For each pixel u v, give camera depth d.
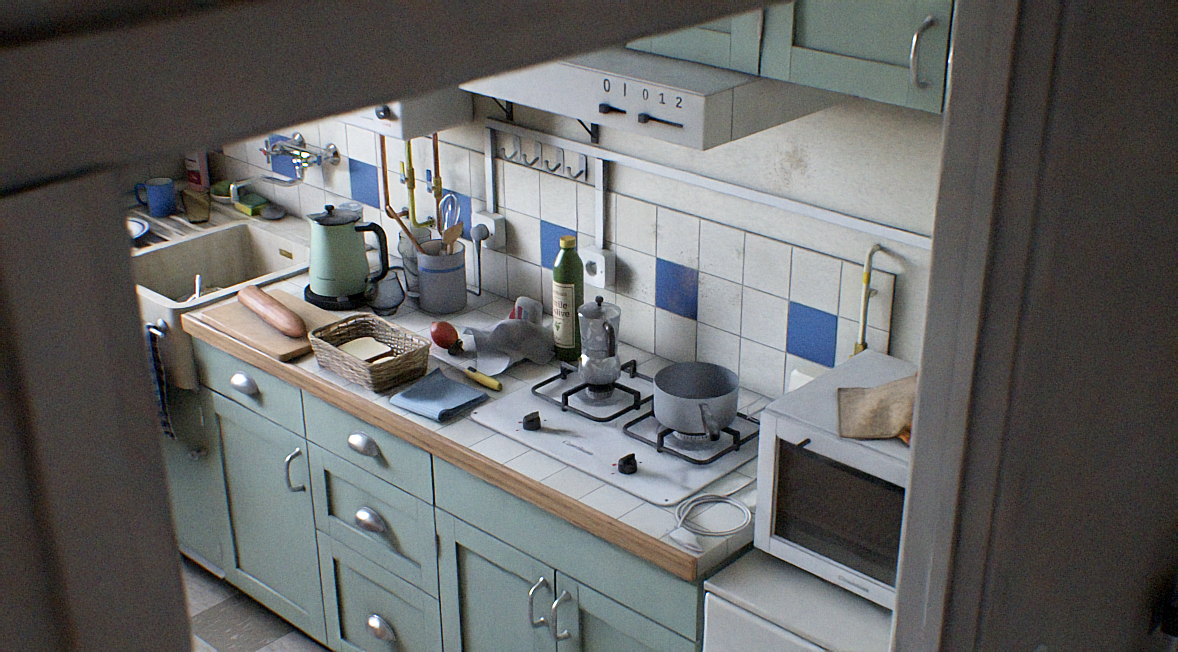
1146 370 1.810
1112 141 1.515
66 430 0.664
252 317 3.388
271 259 3.966
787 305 2.934
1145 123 1.568
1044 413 1.555
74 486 0.676
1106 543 1.895
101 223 0.649
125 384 0.683
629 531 2.580
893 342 2.793
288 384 3.258
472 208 3.514
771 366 3.018
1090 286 1.588
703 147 2.354
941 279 1.510
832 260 2.819
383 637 3.298
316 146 3.877
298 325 3.259
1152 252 1.702
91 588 0.700
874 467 2.300
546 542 2.794
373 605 3.336
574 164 3.234
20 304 0.628
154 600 0.732
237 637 3.742
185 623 0.770
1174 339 1.856
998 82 1.380
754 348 3.034
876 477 2.256
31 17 0.610
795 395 2.473
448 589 3.082
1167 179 1.668
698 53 2.477
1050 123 1.379
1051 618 1.819
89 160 0.637
